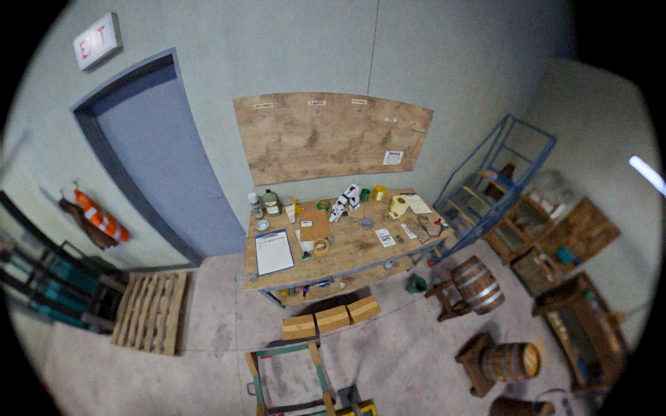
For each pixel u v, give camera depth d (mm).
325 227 1063
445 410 550
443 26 455
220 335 1065
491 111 1012
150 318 872
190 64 399
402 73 710
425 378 834
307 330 1010
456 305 1294
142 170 722
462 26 429
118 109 375
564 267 772
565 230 807
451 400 608
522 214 1396
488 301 793
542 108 808
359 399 760
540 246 1201
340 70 655
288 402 724
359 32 504
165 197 959
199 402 534
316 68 623
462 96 868
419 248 1072
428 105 906
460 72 707
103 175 465
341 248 947
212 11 259
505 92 836
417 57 631
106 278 731
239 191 1040
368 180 1329
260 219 1093
